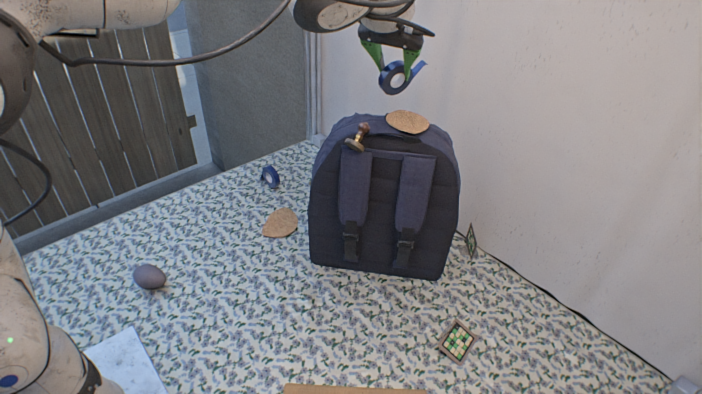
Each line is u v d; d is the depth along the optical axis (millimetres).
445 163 768
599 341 864
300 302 919
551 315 918
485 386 778
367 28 645
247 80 1933
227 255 1018
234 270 982
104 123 2161
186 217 1120
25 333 416
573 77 728
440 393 765
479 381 786
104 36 1943
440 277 975
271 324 869
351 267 991
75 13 336
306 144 1449
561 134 793
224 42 1955
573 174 801
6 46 286
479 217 1046
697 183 628
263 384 762
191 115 2546
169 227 1085
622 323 839
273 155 1384
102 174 2294
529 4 732
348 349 832
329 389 758
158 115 2368
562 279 927
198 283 944
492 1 786
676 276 712
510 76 824
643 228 737
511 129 871
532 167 872
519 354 836
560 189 838
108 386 666
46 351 441
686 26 559
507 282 993
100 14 349
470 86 910
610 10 633
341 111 1319
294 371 787
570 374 801
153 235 1058
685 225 667
